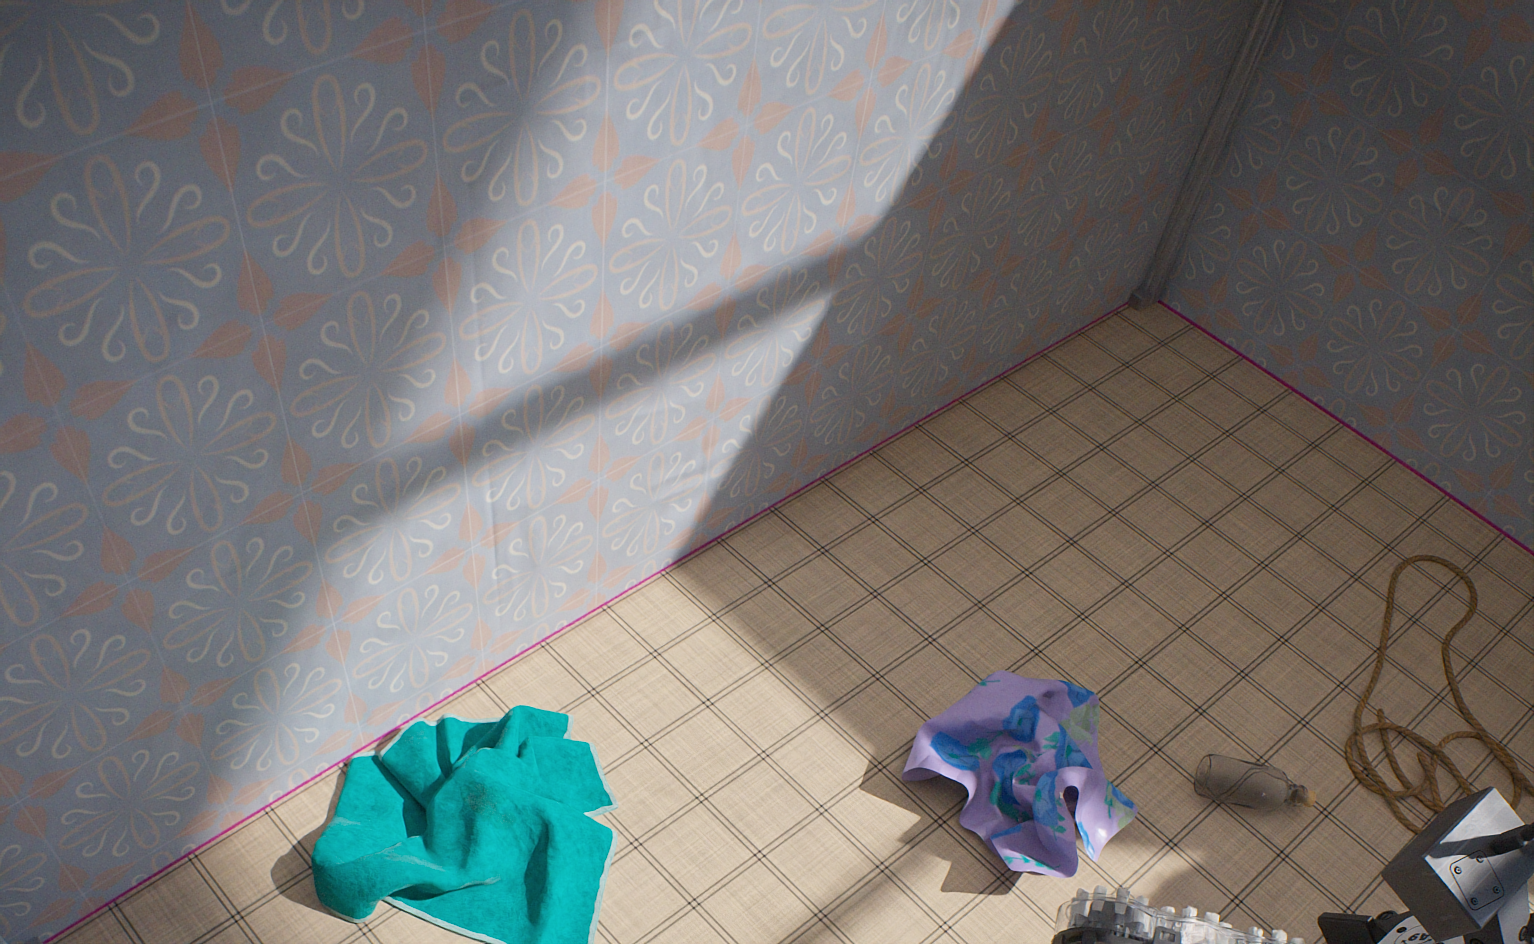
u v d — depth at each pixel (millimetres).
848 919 982
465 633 1021
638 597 1143
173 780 902
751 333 994
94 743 821
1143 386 1356
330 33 588
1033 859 984
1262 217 1286
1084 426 1312
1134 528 1234
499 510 940
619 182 785
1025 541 1214
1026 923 990
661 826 1016
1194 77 1169
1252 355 1387
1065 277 1285
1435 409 1257
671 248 862
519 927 957
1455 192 1125
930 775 1048
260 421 730
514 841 968
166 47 541
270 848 984
